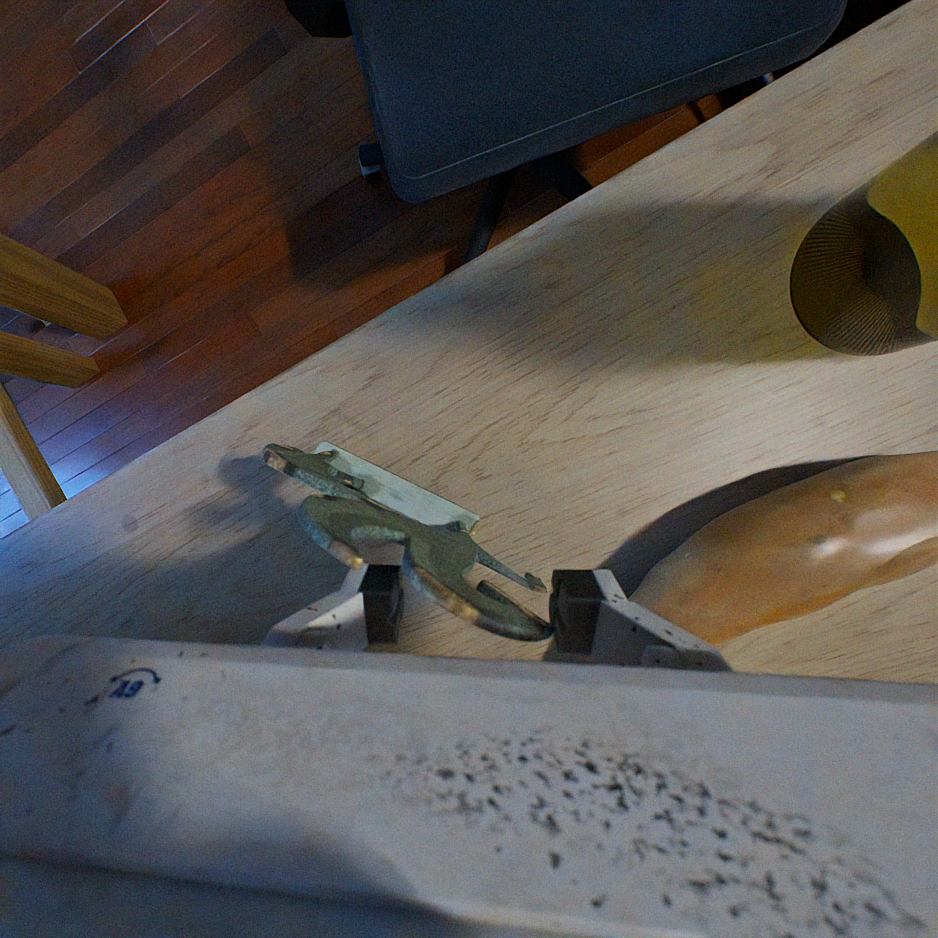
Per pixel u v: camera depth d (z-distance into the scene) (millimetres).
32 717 69
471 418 235
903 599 219
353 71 882
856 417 211
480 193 883
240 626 272
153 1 915
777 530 181
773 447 217
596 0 435
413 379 236
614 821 51
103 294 976
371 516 136
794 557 175
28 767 61
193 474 262
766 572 180
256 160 933
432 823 52
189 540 268
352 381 241
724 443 220
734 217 206
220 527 264
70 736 66
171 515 268
